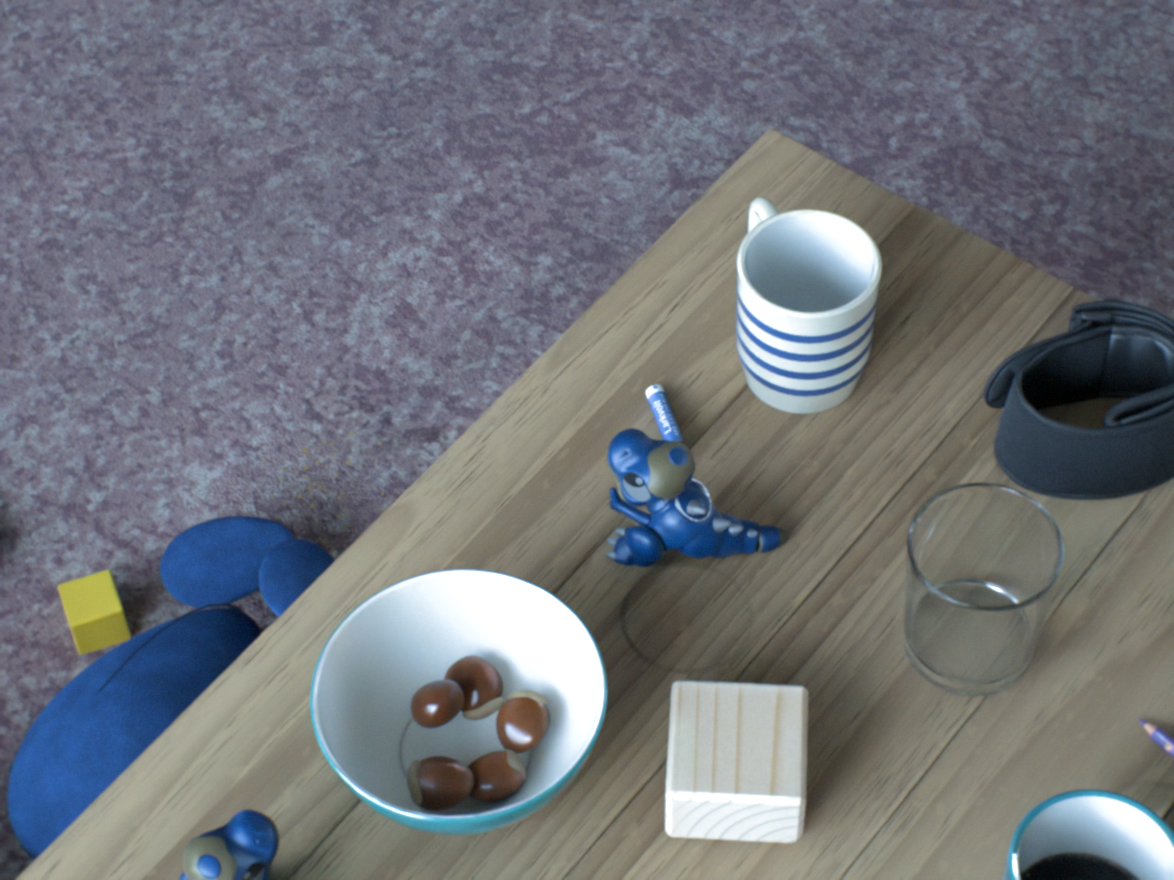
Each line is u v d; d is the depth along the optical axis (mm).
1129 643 1389
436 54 2264
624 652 1393
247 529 1880
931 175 2165
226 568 1861
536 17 2290
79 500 1975
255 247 2130
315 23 2291
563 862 1318
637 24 2283
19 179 2182
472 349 2059
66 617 1910
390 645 1355
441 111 2222
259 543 1874
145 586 1925
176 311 2089
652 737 1361
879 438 1476
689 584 1419
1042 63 2244
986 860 1313
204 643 1774
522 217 2145
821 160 1608
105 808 1343
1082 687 1373
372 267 2114
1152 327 1446
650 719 1367
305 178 2176
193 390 2039
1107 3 2288
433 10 2298
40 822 1688
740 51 2260
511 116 2216
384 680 1355
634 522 1445
